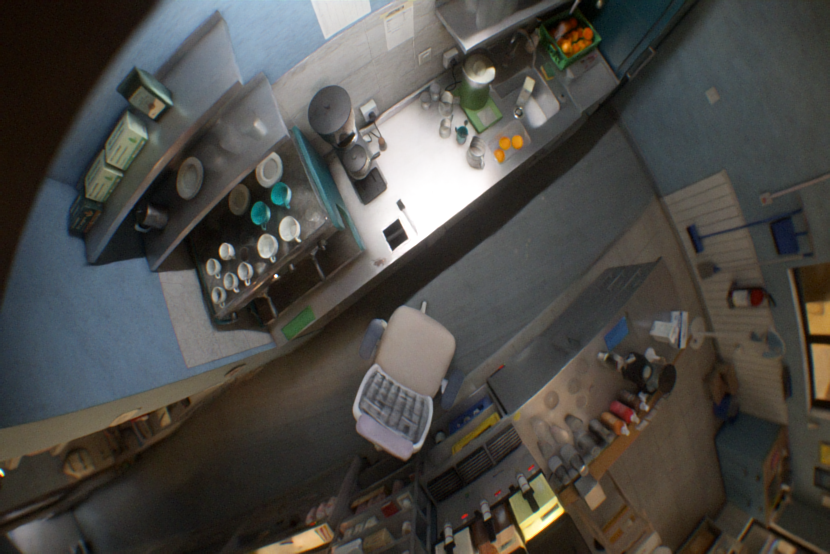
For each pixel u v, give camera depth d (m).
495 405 1.885
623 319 1.573
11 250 0.096
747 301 1.653
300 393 2.344
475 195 1.691
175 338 0.840
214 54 0.615
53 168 0.424
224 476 2.164
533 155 1.828
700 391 2.306
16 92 0.058
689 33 1.504
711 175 1.850
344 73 1.223
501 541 0.906
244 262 1.129
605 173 2.665
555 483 1.425
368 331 1.749
